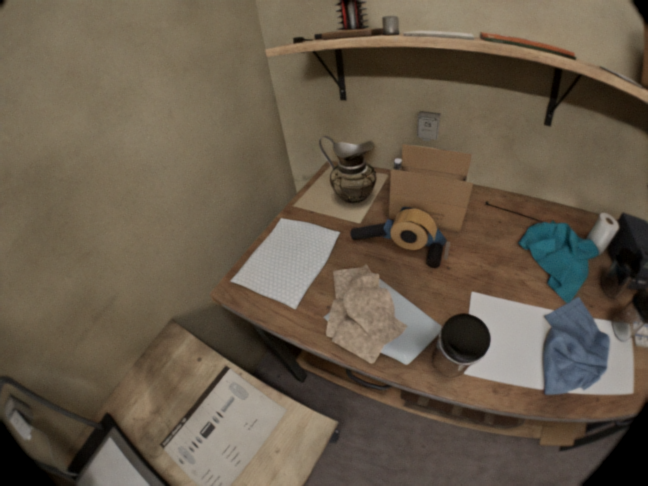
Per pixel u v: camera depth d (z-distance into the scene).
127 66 0.456
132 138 0.525
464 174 0.685
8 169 0.267
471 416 0.755
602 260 0.454
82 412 0.409
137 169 0.557
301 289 0.583
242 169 0.907
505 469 0.604
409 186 0.629
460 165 0.675
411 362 0.419
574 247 0.484
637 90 0.210
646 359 0.197
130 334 0.588
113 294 0.537
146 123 0.548
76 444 0.344
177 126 0.633
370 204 0.794
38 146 0.322
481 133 0.691
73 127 0.386
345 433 0.941
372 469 0.786
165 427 0.452
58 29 0.273
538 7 0.380
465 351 0.319
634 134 0.374
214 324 0.914
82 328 0.452
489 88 0.597
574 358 0.304
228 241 0.915
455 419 0.781
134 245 0.584
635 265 0.304
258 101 0.895
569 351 0.319
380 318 0.463
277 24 0.763
